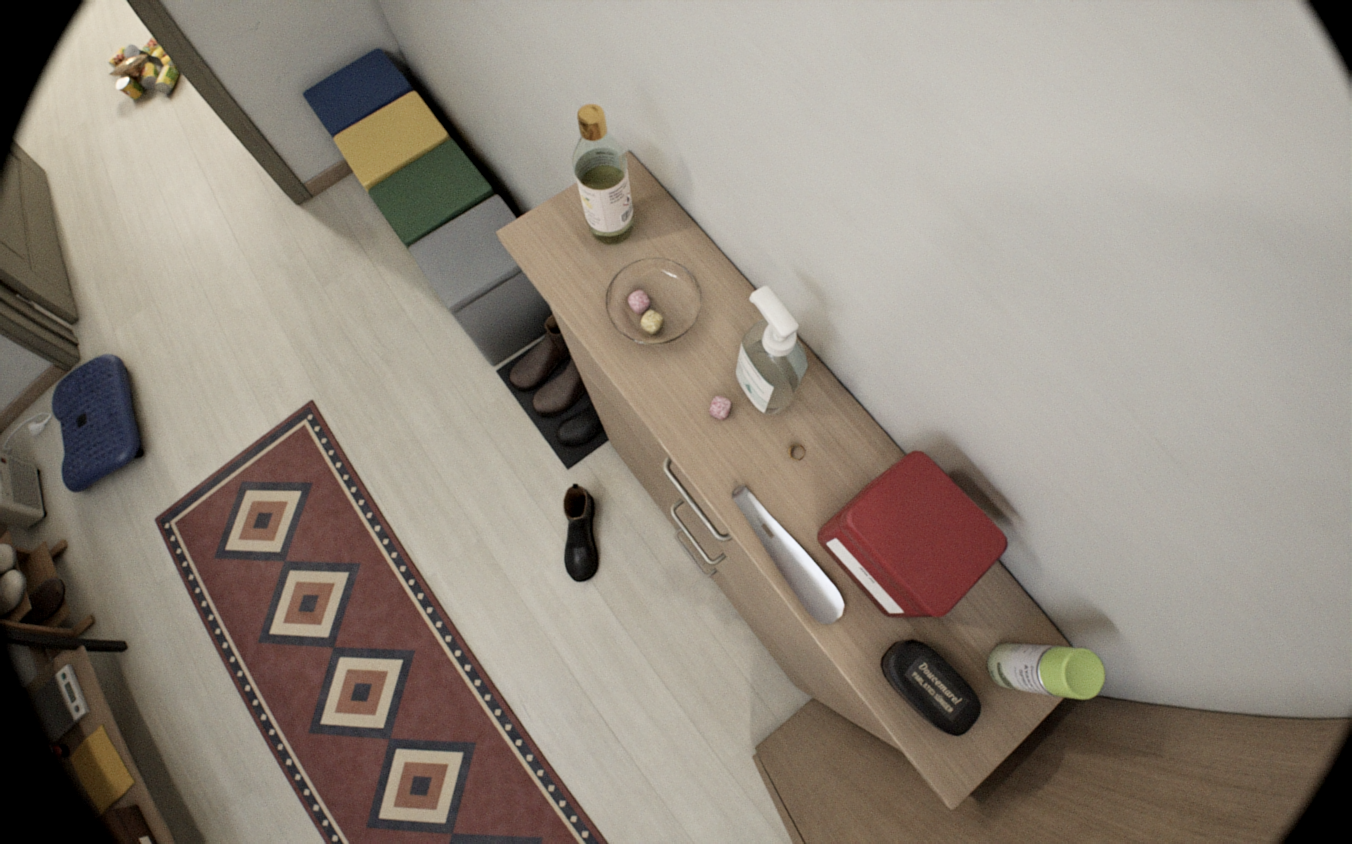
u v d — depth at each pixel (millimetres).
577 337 822
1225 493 395
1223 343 337
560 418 2013
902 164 478
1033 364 491
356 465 1963
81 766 1440
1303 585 371
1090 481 514
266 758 1676
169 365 2066
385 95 1920
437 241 1744
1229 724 498
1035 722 675
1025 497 613
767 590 974
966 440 643
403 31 1821
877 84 447
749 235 771
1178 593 494
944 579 581
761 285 831
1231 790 429
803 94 523
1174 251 332
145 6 1406
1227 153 274
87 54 2615
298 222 2255
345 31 1891
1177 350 368
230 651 1764
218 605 1807
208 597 1813
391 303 2147
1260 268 293
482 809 1649
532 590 1849
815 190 597
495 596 1842
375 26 1946
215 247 2222
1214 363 349
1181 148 294
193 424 1998
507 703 1747
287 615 1804
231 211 2274
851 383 786
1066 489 549
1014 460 592
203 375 2055
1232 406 354
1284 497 353
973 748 667
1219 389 356
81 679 1528
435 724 1719
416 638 1794
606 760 1703
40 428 1966
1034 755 710
